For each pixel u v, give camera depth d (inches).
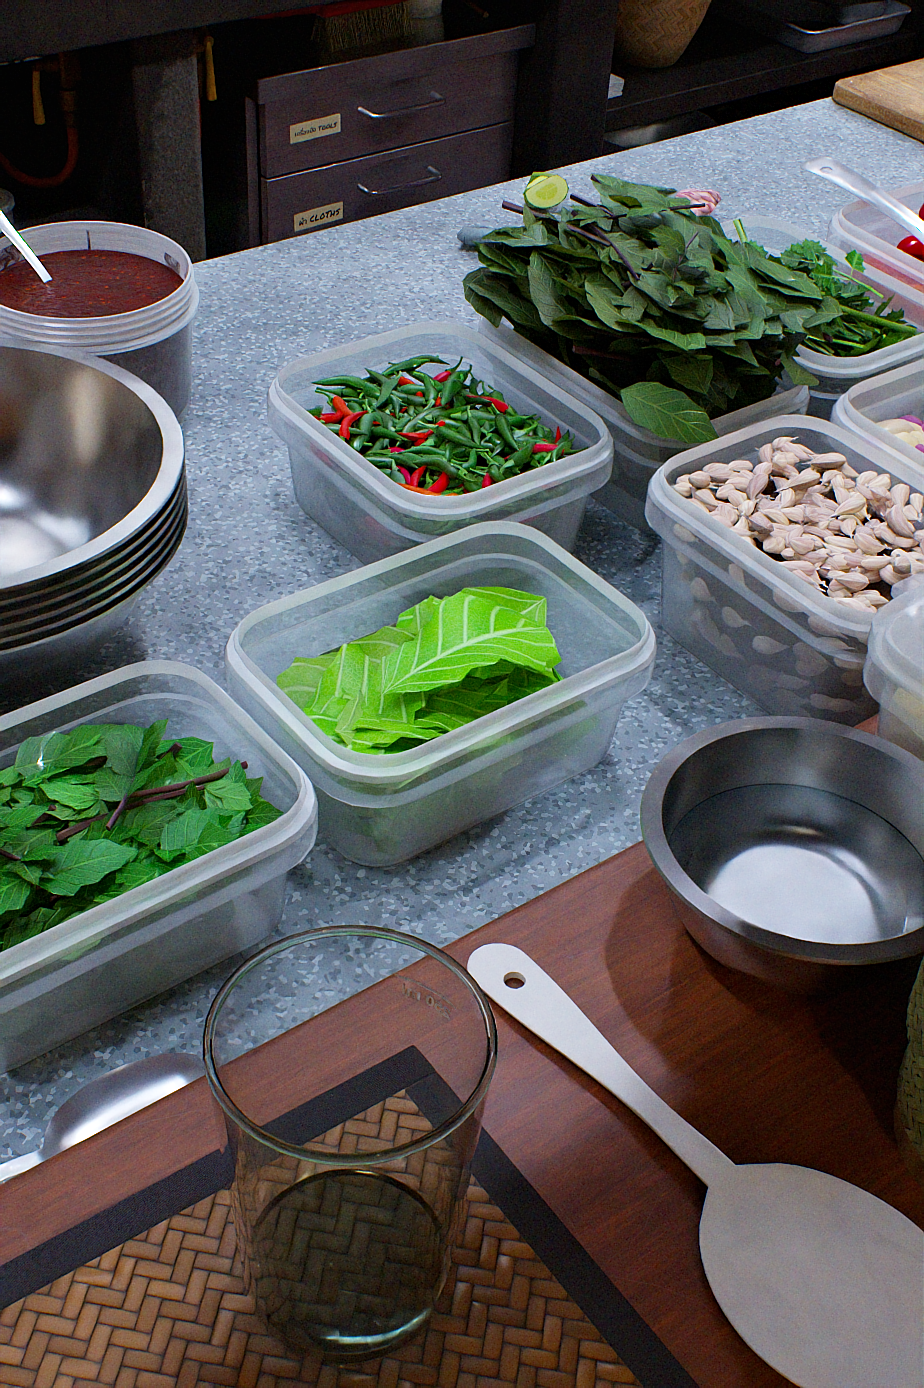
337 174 95.65
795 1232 20.00
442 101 95.58
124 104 83.77
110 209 89.62
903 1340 18.89
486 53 96.65
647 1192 20.46
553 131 100.81
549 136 100.92
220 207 96.78
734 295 32.57
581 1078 21.71
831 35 115.58
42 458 32.22
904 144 52.43
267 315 41.49
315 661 28.51
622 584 33.72
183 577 33.05
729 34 118.01
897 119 53.02
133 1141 20.59
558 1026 22.10
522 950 23.32
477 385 35.29
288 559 33.71
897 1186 20.73
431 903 26.81
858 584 28.24
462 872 27.37
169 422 29.98
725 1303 19.13
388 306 42.22
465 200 47.35
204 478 35.78
